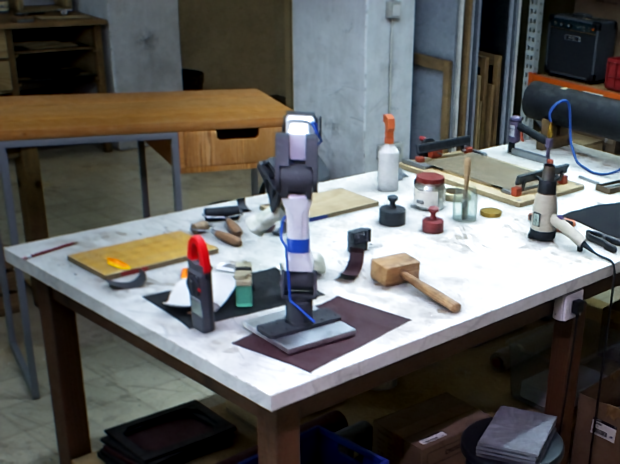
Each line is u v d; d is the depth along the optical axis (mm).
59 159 6360
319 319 2419
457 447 2994
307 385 2194
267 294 2598
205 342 2318
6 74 5912
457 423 3032
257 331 2351
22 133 3281
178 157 3591
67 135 3359
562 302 2928
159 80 6696
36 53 6603
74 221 5372
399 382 3603
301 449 2854
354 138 5411
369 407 3419
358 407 3413
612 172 3909
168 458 2932
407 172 3745
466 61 5379
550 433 2825
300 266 2322
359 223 3171
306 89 5540
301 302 2356
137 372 3917
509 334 4063
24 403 3631
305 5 5352
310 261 2324
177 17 6645
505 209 3439
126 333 2559
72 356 2870
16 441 3402
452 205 3427
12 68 5945
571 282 2894
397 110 5482
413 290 2712
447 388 3594
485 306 2656
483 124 5726
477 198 3525
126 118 3520
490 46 5694
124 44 6423
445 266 2896
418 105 5612
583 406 3313
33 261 2661
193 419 3159
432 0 5329
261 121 3707
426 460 2906
